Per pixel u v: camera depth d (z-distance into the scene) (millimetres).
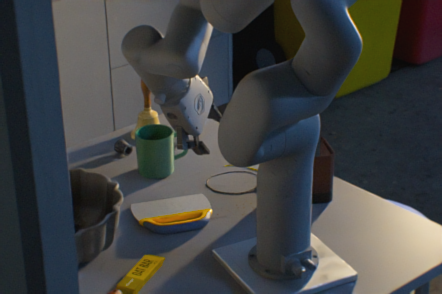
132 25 3425
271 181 1662
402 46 4537
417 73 4484
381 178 3605
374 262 1793
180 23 1689
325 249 1808
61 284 1265
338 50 1422
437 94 4270
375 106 4172
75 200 1943
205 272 1772
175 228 1880
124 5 3374
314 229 1897
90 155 2193
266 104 1489
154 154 2059
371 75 4310
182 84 1784
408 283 1737
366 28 4151
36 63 1130
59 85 1161
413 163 3706
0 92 1207
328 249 1808
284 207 1673
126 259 1815
